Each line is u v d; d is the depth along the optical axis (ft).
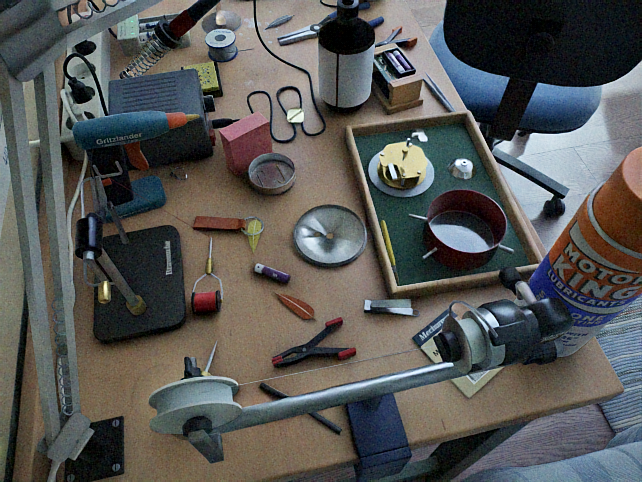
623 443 2.686
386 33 2.823
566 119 3.893
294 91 2.561
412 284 1.869
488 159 2.210
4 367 1.567
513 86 3.455
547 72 3.248
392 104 2.428
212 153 2.282
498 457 3.862
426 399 1.702
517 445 3.908
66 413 1.336
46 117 0.972
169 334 1.838
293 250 2.034
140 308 1.804
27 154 0.960
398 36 2.807
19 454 1.507
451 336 1.294
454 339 1.287
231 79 2.616
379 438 1.597
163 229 2.040
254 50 2.747
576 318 1.525
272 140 2.373
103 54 2.583
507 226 2.070
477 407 1.686
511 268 1.597
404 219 2.093
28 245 1.044
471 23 3.158
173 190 2.211
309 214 2.126
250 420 1.436
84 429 1.476
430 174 2.210
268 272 1.941
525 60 3.232
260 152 2.236
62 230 1.116
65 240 1.136
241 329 1.847
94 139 1.791
